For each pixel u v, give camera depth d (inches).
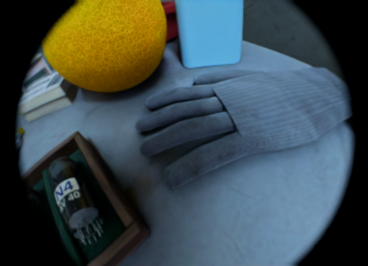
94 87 6.11
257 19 14.71
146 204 4.01
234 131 4.69
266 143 4.08
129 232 2.84
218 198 3.87
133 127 6.04
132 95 7.57
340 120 4.31
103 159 5.20
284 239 3.01
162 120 5.16
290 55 13.85
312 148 4.34
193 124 4.54
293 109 4.42
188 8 6.32
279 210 3.44
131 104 7.07
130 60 5.39
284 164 4.18
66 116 7.34
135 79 6.46
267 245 3.01
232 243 3.17
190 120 4.72
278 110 4.49
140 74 6.35
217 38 7.26
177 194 4.09
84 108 7.52
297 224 3.15
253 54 8.79
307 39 11.54
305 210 3.31
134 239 2.91
